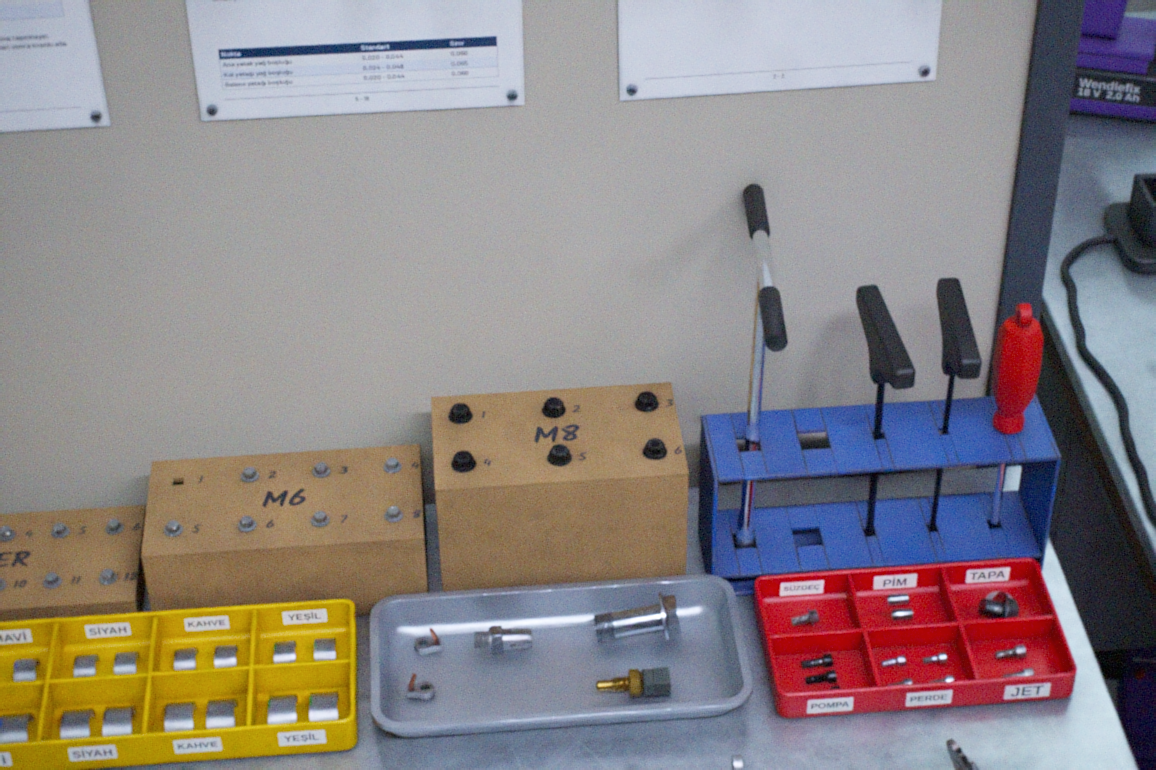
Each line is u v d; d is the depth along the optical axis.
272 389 1.538
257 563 1.462
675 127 1.433
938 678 1.442
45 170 1.412
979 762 1.388
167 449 1.563
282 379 1.533
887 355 1.393
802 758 1.392
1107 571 1.910
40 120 1.386
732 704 1.397
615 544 1.479
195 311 1.491
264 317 1.499
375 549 1.463
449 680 1.450
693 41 1.392
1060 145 1.461
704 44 1.394
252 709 1.400
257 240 1.459
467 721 1.387
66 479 1.572
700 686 1.443
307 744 1.392
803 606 1.498
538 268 1.493
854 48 1.405
